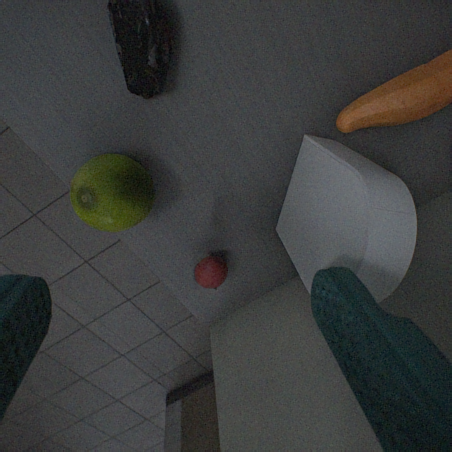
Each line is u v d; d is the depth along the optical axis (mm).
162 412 1785
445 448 53
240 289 247
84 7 148
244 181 203
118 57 159
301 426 169
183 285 237
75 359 1482
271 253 234
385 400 68
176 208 205
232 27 160
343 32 169
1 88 159
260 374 206
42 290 89
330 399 171
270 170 202
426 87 166
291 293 244
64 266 1229
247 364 217
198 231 216
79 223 1151
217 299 249
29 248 1170
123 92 168
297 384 188
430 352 70
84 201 151
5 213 1092
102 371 1549
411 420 61
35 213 1109
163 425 1848
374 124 181
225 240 223
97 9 149
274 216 219
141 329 1451
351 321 82
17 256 1180
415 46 178
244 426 186
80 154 180
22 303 79
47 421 1673
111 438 1837
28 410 1608
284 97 181
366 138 201
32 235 1147
